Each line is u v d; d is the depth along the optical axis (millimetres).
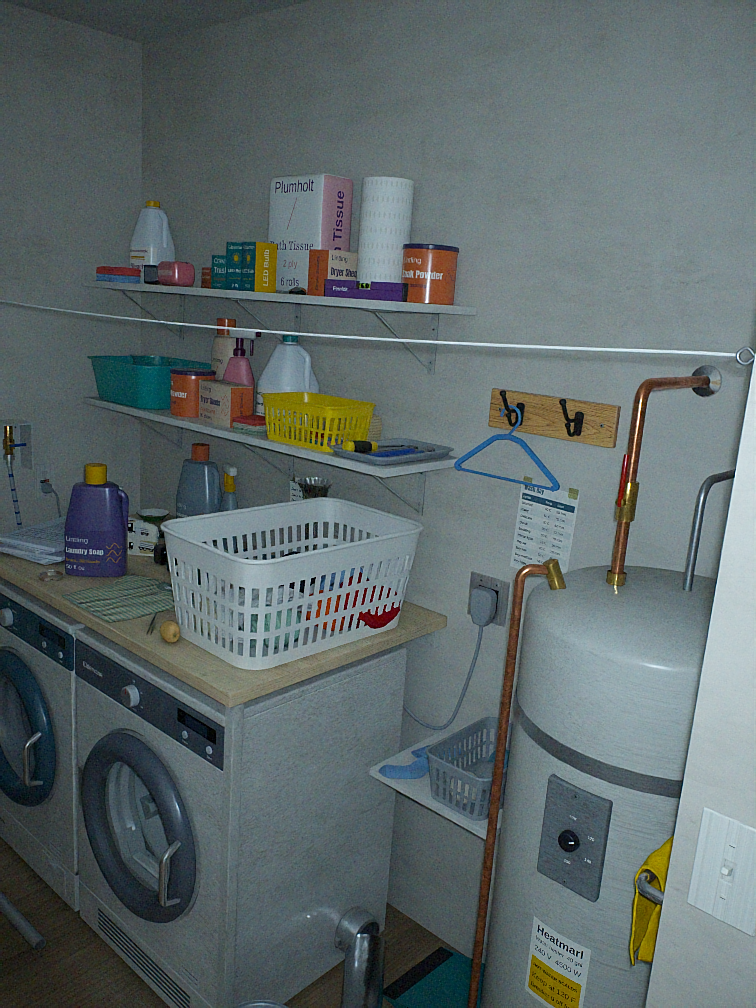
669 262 1689
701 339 1665
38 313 2680
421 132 2053
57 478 2841
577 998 1436
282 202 2214
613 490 1831
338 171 2248
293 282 2219
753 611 822
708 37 1587
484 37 1905
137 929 2093
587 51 1748
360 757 2091
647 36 1662
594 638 1340
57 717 2243
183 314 2772
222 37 2487
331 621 1901
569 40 1771
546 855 1427
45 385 2745
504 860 1573
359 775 2103
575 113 1782
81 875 2265
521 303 1926
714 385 1653
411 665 2294
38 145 2574
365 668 2033
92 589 2184
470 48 1932
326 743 1983
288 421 2104
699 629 1348
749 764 843
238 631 1766
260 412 2336
